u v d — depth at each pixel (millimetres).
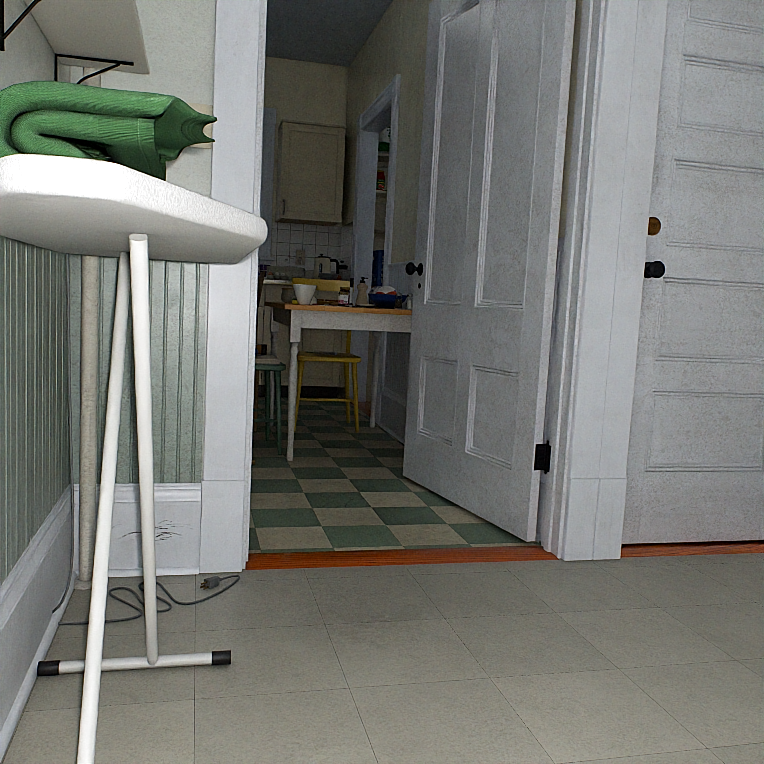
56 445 1829
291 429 3628
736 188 2516
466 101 2927
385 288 4353
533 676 1628
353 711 1452
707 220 2505
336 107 6315
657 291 2478
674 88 2408
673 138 2428
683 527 2608
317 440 4212
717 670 1700
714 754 1382
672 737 1419
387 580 2145
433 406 3168
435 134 3140
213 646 1689
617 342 2352
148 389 1084
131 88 1960
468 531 2653
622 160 2285
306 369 5899
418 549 2419
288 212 6007
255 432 4359
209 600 1941
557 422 2412
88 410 1947
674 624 1942
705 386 2563
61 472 1909
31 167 568
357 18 5210
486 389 2785
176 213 696
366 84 5594
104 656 1617
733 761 1352
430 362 3194
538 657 1718
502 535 2627
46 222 838
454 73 3014
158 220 745
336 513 2792
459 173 2975
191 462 2103
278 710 1442
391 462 3733
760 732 1452
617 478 2400
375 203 6134
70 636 1702
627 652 1767
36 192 578
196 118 877
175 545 2106
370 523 2688
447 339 3033
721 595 2164
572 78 2477
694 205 2487
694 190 2481
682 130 2432
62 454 1915
